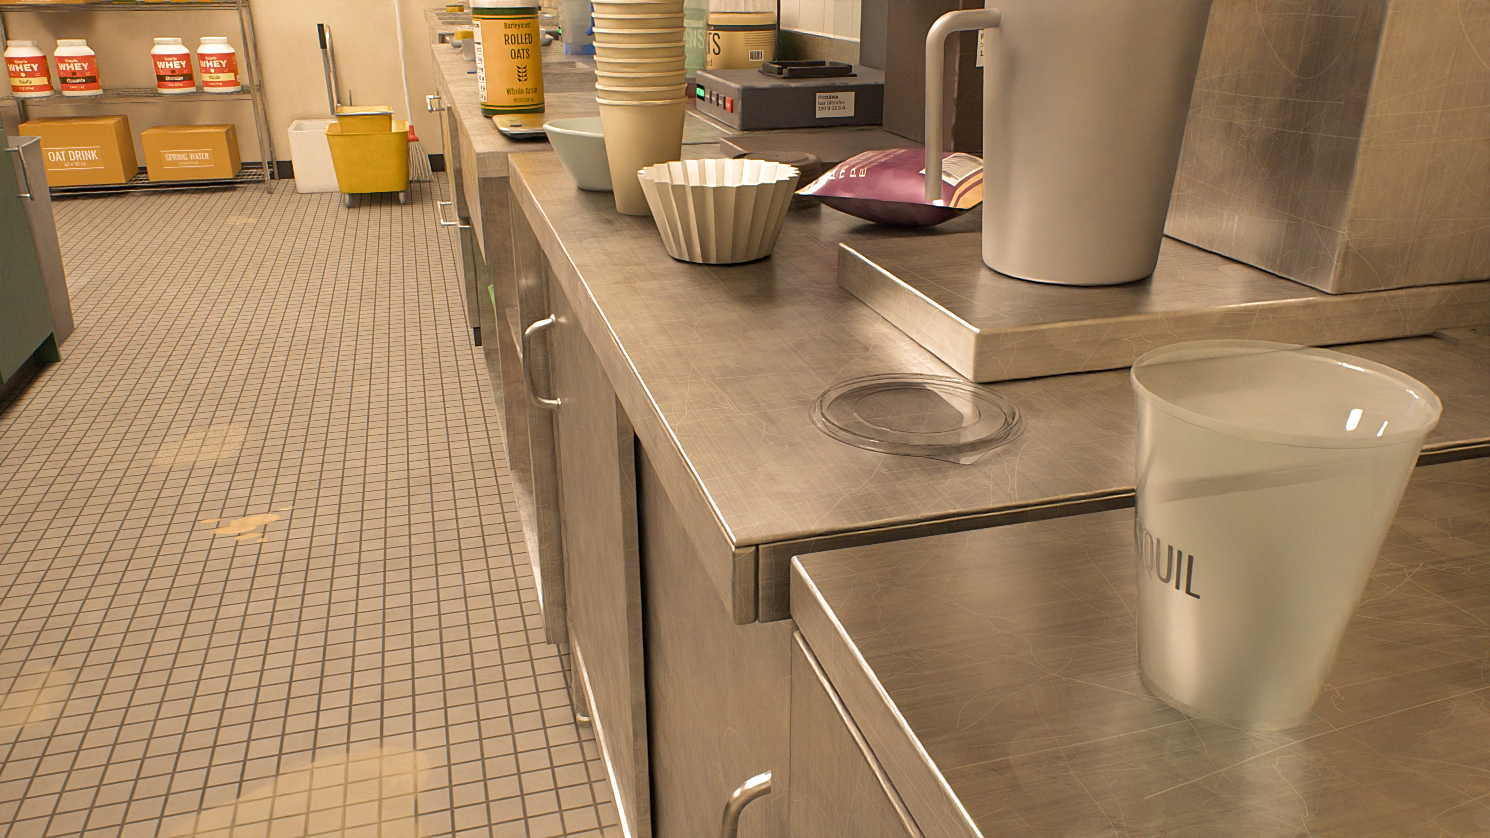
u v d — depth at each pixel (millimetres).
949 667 413
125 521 2506
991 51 745
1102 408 650
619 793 1375
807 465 578
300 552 2372
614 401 1062
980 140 1375
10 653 2031
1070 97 709
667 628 1045
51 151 5713
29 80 5608
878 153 1117
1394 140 705
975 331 676
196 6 5993
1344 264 729
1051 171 732
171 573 2293
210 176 5967
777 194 942
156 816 1643
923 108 1431
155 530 2466
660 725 1149
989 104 760
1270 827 337
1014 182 752
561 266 1043
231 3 5652
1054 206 740
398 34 6180
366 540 2420
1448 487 552
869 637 432
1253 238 799
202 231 5180
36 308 3330
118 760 1759
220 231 5180
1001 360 684
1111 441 606
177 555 2362
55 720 1852
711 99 1807
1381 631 435
